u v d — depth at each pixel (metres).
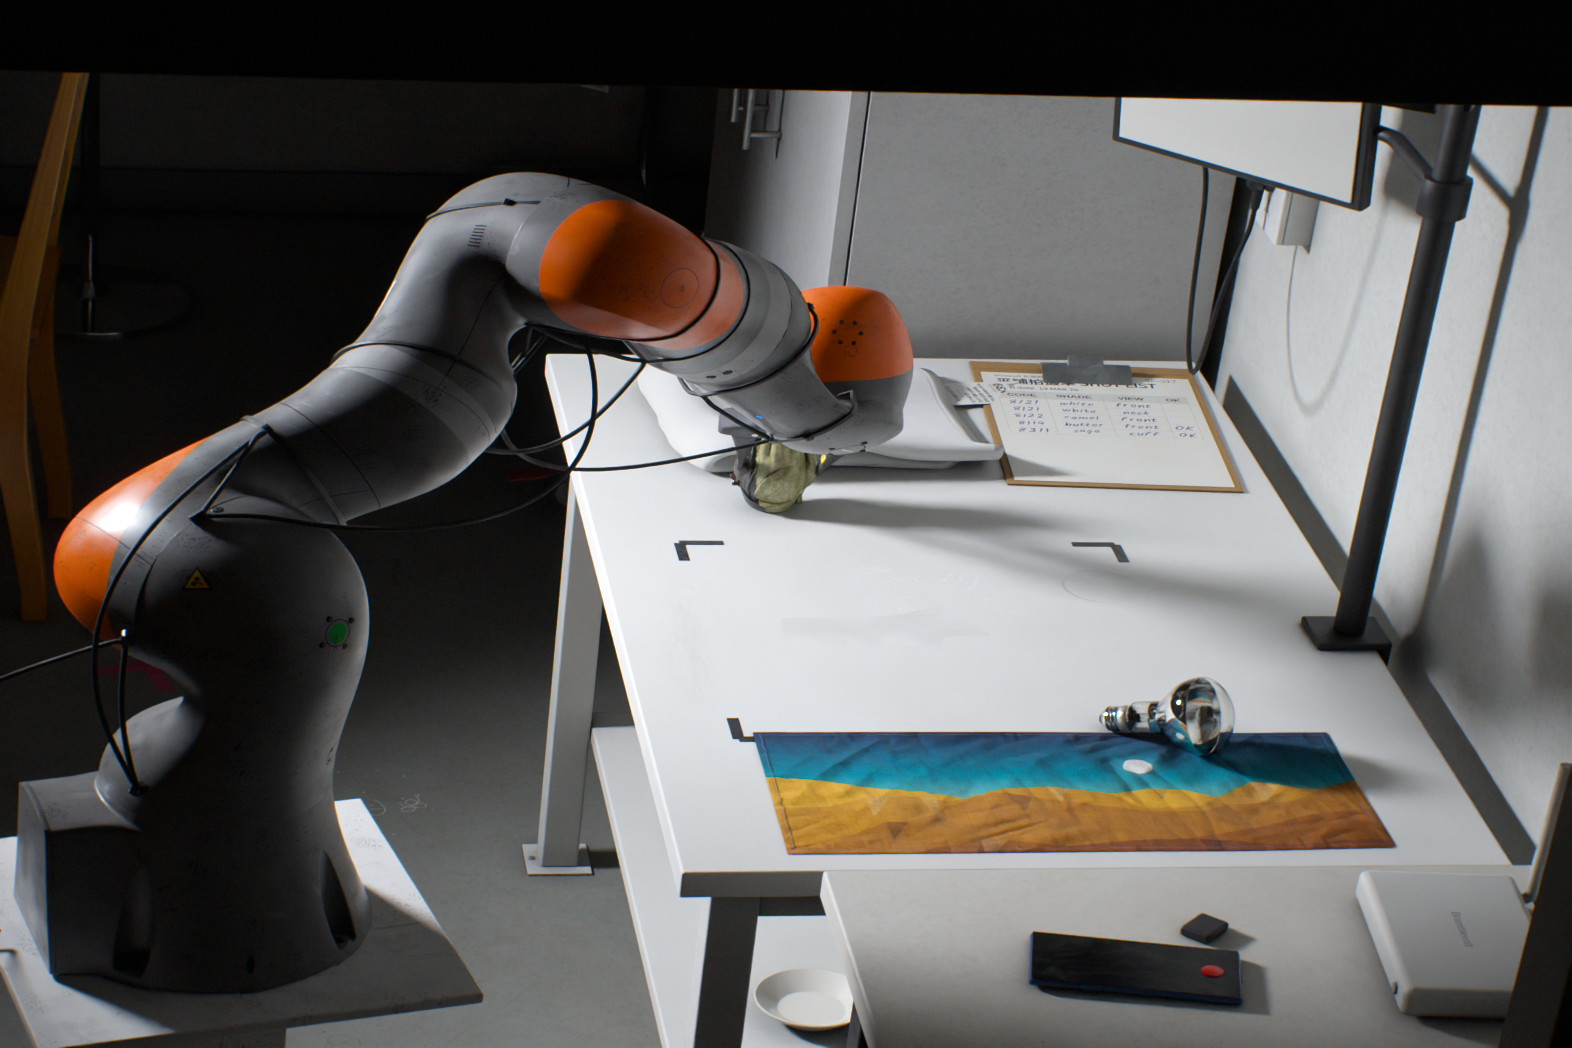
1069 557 3.756
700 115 6.186
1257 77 1.207
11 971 3.071
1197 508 3.880
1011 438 3.994
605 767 4.227
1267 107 3.578
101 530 2.963
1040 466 3.936
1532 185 3.367
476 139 6.157
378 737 4.654
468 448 3.042
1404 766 3.422
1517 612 3.392
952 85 1.194
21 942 3.110
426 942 3.153
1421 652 3.633
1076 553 3.766
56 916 3.047
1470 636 3.506
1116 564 3.750
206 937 3.047
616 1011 4.150
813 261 4.235
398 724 4.686
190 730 2.973
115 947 3.064
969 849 3.233
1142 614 3.656
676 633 3.550
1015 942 3.055
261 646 2.908
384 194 6.181
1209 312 4.241
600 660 4.874
